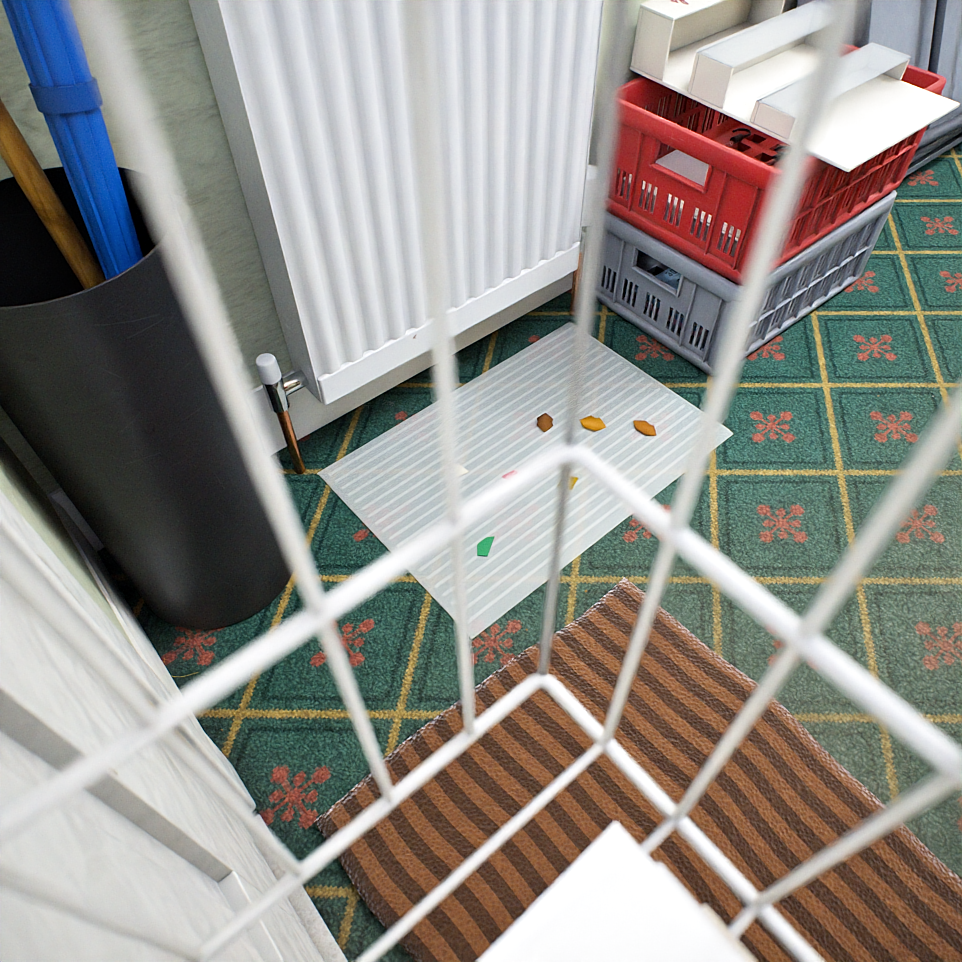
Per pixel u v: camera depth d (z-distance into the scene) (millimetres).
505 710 207
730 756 779
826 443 1067
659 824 741
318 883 717
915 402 1117
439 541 123
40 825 234
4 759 263
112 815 352
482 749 786
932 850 729
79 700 371
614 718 186
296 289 810
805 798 751
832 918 688
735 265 1006
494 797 758
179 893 347
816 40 1086
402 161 793
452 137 817
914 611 895
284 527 96
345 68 694
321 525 986
